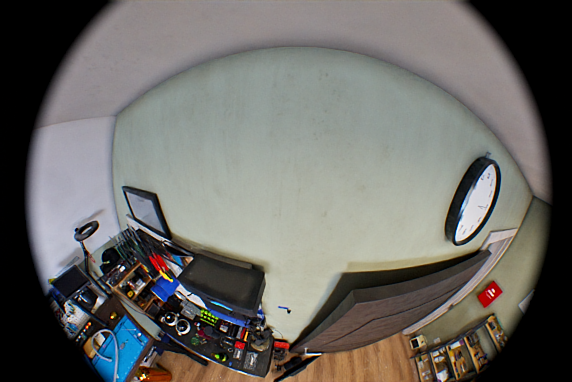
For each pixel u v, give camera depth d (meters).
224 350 0.580
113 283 0.337
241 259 0.333
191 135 0.214
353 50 0.119
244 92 0.175
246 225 0.278
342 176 0.210
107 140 0.223
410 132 0.159
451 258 0.247
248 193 0.246
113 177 0.339
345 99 0.162
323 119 0.180
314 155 0.203
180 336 0.553
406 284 0.201
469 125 0.108
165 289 0.422
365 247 0.261
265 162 0.219
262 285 0.272
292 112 0.182
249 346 0.664
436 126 0.139
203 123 0.203
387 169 0.192
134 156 0.260
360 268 0.291
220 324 0.566
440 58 0.051
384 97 0.147
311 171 0.214
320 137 0.191
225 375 0.567
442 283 0.177
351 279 0.313
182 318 0.721
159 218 0.309
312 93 0.166
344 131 0.182
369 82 0.142
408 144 0.167
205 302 0.432
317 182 0.220
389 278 0.302
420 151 0.166
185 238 0.349
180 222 0.321
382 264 0.279
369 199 0.218
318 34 0.101
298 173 0.219
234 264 0.324
